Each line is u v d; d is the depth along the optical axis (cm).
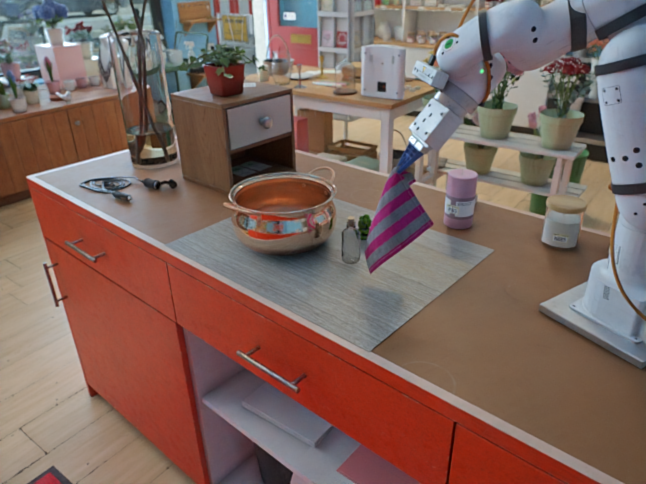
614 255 83.5
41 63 445.1
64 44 442.7
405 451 88.9
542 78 476.5
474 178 122.9
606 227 329.3
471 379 82.2
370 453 125.3
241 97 144.5
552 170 324.8
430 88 329.3
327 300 101.9
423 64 91.0
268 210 132.7
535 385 80.7
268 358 107.6
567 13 78.0
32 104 390.1
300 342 98.0
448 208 127.3
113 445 185.5
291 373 103.9
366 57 302.4
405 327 94.2
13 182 371.3
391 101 300.2
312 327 94.6
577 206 114.3
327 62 419.7
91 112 403.3
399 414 86.5
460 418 77.6
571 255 116.0
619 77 69.1
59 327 247.2
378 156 389.5
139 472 175.4
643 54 67.0
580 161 320.4
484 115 281.5
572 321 92.3
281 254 114.8
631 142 71.0
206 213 139.1
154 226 132.7
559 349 88.1
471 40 83.8
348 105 316.1
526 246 120.0
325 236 116.8
